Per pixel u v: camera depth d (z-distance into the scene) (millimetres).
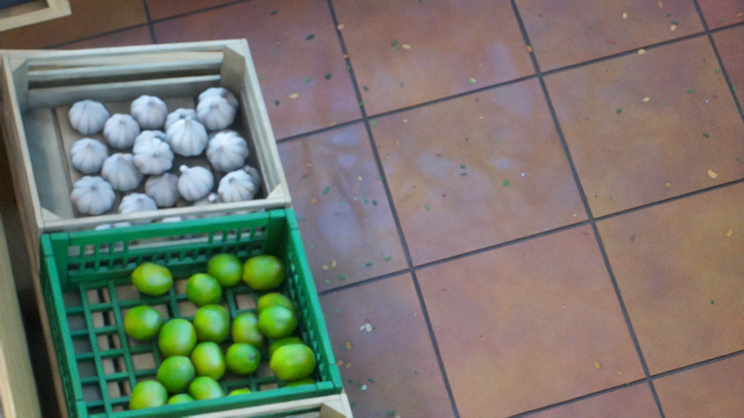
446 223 3325
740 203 3360
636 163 3392
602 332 3236
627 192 3364
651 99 3456
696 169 3390
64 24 3495
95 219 2382
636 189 3368
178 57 2638
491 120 3425
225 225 2444
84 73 2541
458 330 3231
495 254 3300
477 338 3225
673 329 3243
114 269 2456
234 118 2661
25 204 2460
